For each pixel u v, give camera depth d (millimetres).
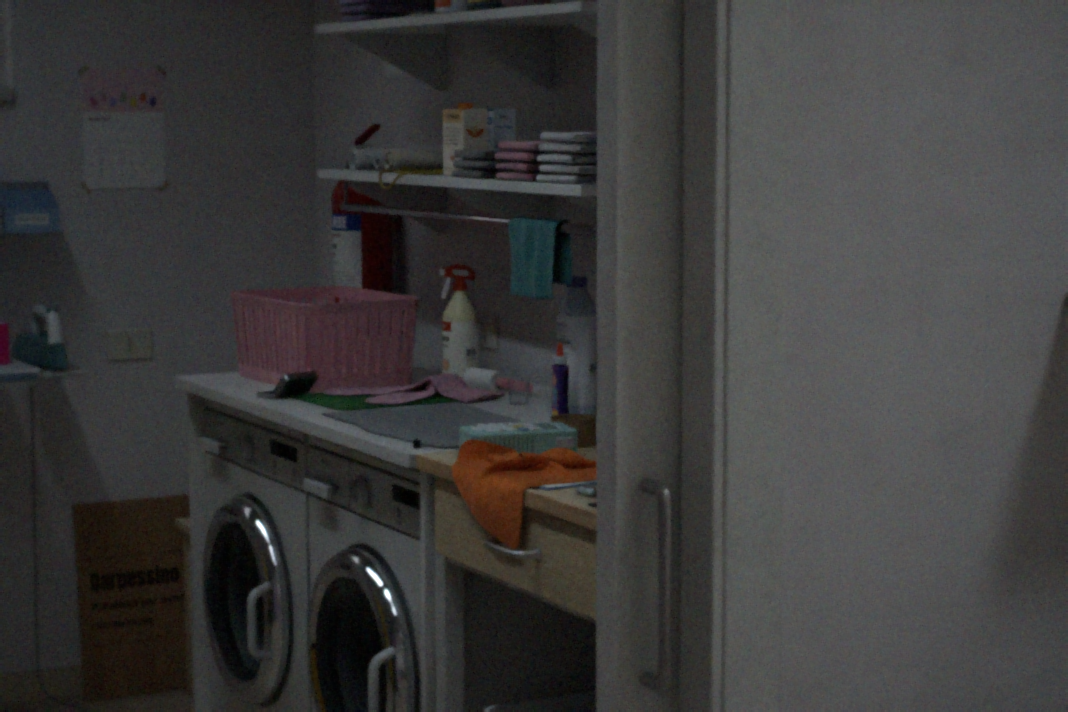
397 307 4645
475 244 4901
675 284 2163
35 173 5368
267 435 4529
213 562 4782
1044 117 2289
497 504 3460
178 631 5593
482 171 4269
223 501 4805
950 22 2218
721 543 2138
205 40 5541
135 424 5554
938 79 2218
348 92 5494
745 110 2096
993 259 2275
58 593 5502
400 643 3923
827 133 2159
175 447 5612
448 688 3779
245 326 4891
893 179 2203
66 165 5403
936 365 2253
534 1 4085
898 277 2219
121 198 5478
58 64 5368
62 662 5525
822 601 2214
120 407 5531
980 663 2322
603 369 2161
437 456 3728
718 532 2135
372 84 5359
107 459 5528
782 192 2126
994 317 2284
